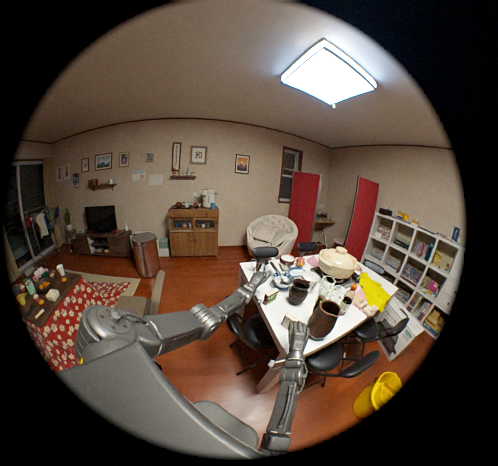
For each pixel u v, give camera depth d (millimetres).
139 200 2325
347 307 586
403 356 478
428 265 789
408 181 1222
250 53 660
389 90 472
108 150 1885
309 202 2674
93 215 1951
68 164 1654
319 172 2945
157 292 1032
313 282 773
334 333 512
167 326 245
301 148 2685
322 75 665
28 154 757
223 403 555
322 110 1360
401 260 1376
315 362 552
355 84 596
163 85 1057
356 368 316
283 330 574
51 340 338
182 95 1340
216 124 2228
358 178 1542
